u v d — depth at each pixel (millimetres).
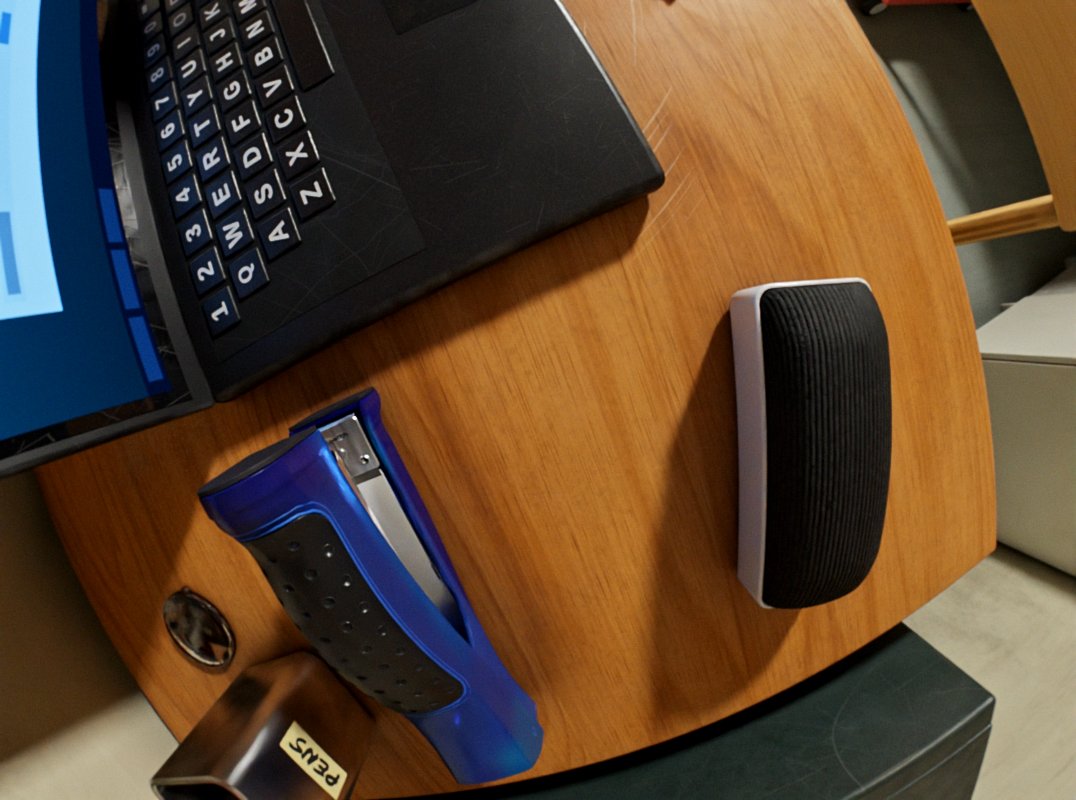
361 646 110
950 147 893
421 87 169
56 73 127
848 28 180
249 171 170
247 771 112
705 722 196
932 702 162
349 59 169
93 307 133
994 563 689
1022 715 355
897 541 191
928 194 183
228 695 166
